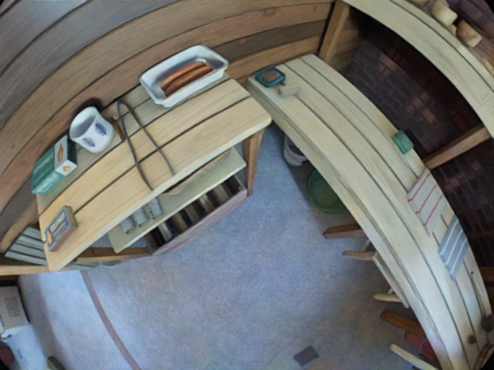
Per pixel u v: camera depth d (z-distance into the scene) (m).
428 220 0.484
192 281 0.950
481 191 0.589
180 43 0.416
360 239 1.016
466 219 0.749
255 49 0.594
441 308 0.366
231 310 0.895
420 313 0.419
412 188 0.533
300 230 1.047
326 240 1.023
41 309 0.767
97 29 0.244
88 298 0.865
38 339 0.650
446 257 0.427
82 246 0.299
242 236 1.040
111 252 0.515
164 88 0.401
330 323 0.846
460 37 0.213
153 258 0.989
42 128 0.306
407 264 0.444
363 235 0.641
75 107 0.349
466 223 0.755
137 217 0.539
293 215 1.078
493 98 0.201
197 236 1.040
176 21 0.351
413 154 0.584
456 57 0.253
